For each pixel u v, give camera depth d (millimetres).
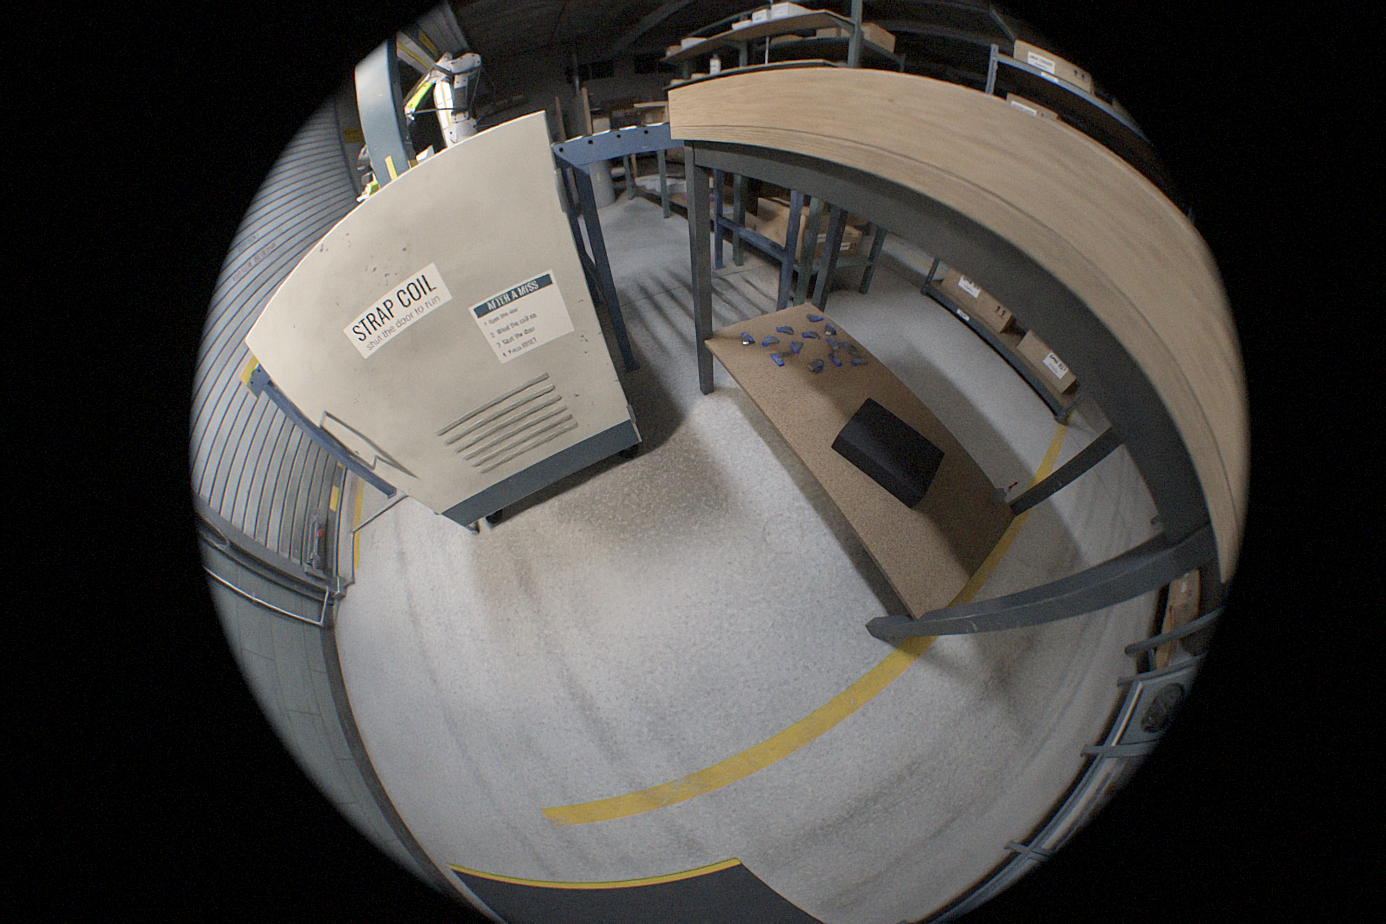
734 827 398
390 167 185
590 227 692
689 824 404
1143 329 61
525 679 611
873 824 354
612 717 582
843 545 837
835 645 688
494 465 629
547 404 597
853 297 1537
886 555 571
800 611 743
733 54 3514
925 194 177
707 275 730
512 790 389
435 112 1791
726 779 493
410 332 314
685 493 928
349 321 220
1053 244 104
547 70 2453
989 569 756
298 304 122
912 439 651
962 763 415
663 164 1834
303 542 485
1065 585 194
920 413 770
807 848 332
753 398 789
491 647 646
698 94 298
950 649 641
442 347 372
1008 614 271
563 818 366
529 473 720
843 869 250
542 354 506
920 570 548
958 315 1545
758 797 458
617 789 458
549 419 633
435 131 2144
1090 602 147
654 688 634
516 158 232
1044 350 1092
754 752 538
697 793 467
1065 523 803
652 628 721
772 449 1009
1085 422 1114
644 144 557
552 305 446
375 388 322
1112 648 420
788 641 702
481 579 754
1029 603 237
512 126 190
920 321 1455
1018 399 1171
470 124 332
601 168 2305
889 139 164
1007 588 711
